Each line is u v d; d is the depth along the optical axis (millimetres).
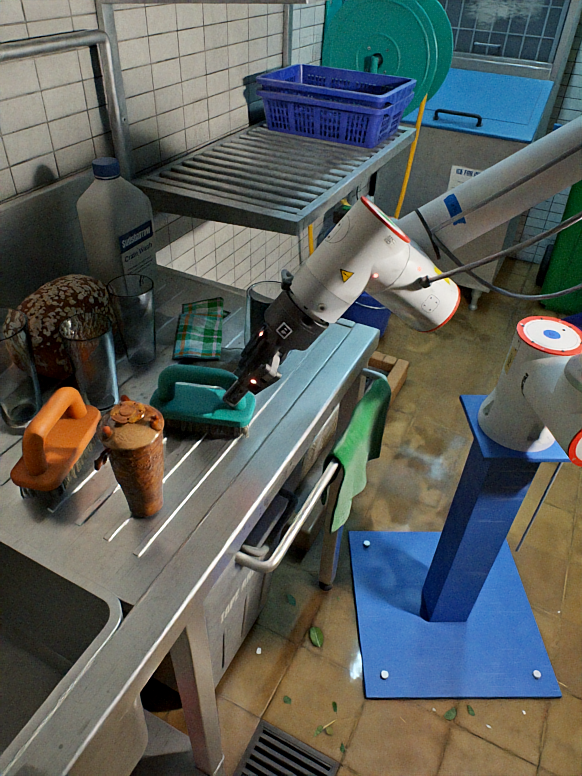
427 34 1622
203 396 814
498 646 1438
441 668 1390
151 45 1138
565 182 743
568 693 1364
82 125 1047
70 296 881
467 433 2071
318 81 1587
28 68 911
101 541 673
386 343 2505
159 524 691
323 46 1771
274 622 1484
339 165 1303
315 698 1339
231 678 1369
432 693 1343
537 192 744
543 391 904
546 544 1702
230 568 962
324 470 870
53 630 759
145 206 1004
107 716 523
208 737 904
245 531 710
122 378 909
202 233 1525
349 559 1641
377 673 1376
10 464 762
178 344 971
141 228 1010
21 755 492
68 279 921
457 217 737
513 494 1153
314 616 1501
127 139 1139
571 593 1576
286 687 1357
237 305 1099
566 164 727
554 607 1541
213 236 1579
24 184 975
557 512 1799
